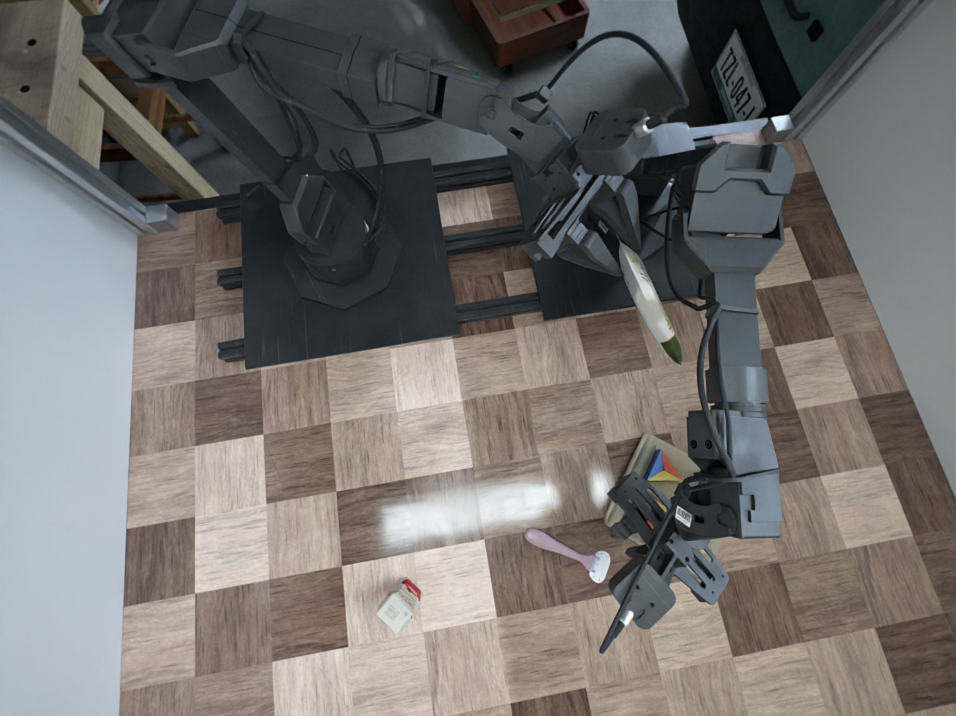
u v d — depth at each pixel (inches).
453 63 15.81
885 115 29.05
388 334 29.89
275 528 27.95
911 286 29.21
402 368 30.74
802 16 42.46
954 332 27.11
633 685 25.82
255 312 30.25
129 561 27.40
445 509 28.32
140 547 27.62
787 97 47.39
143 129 45.43
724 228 17.05
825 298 32.32
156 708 25.37
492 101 14.60
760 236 33.63
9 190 23.96
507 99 14.60
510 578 27.28
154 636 26.33
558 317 30.28
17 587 21.11
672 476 27.55
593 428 29.73
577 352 31.12
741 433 15.03
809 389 30.53
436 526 28.04
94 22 14.41
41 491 22.99
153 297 32.02
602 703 25.57
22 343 23.28
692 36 62.38
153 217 32.15
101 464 26.85
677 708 25.53
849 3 38.87
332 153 33.20
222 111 19.27
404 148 73.14
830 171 33.80
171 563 27.38
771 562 27.61
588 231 16.76
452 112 15.07
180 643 26.24
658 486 28.34
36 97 33.03
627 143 12.68
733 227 17.03
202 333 31.33
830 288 32.53
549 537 27.42
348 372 30.64
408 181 33.06
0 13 35.17
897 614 26.88
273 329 29.93
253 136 20.96
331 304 30.06
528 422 29.81
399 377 30.57
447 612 26.76
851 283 32.65
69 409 25.34
